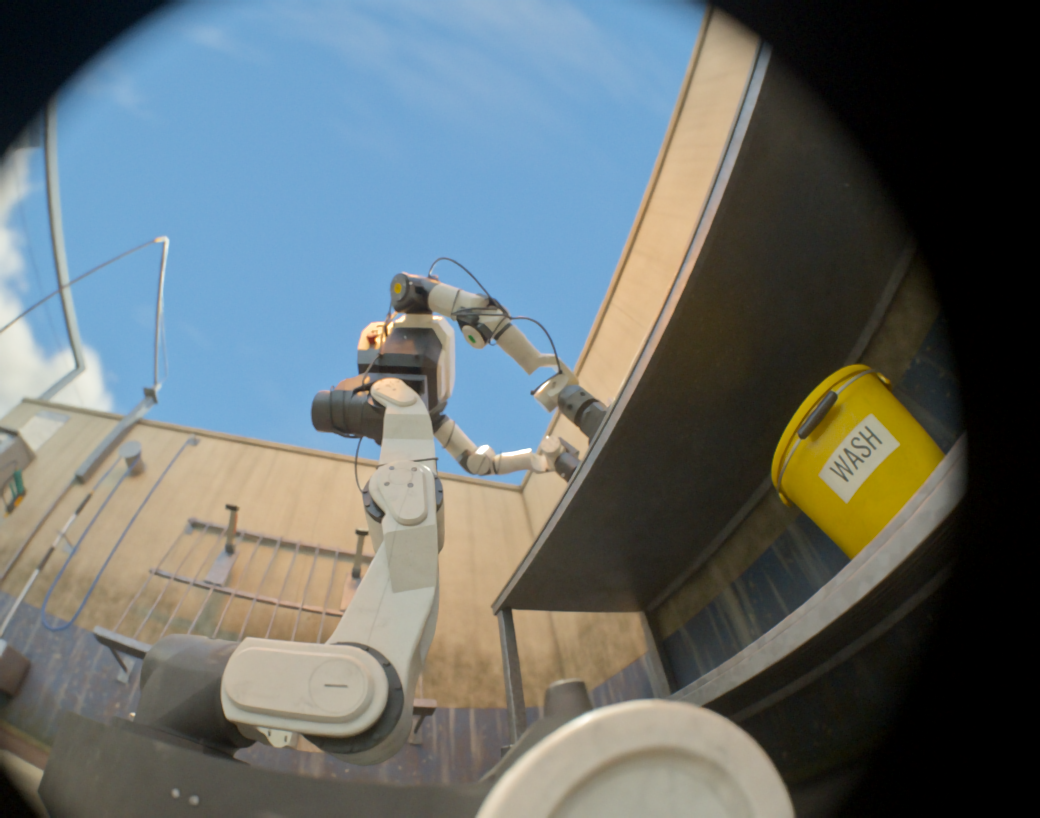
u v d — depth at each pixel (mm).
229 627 1536
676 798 137
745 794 120
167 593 1542
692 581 1095
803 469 415
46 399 2334
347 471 2559
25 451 1677
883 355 498
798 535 724
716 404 697
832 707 481
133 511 1810
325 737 344
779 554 775
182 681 366
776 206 418
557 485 2290
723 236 473
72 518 1480
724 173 394
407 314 1124
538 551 947
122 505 1809
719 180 407
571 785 147
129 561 1581
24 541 1342
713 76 911
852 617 321
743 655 321
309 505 2248
